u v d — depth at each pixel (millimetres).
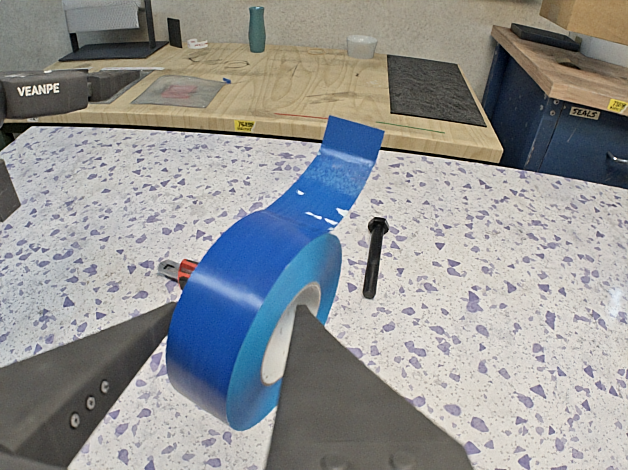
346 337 461
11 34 1370
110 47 1280
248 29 1186
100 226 593
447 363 436
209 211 628
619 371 418
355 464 63
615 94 722
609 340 454
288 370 101
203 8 1255
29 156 758
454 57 1241
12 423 67
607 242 605
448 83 1061
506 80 1152
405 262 557
